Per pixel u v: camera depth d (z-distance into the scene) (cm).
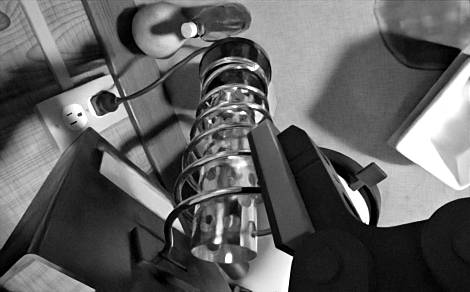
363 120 29.8
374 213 33.0
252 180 10.5
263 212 29.9
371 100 28.1
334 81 29.5
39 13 29.0
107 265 5.6
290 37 29.7
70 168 8.4
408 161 29.0
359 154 32.3
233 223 9.9
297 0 27.0
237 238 7.5
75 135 31.7
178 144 48.7
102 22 35.5
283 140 6.5
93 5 34.1
